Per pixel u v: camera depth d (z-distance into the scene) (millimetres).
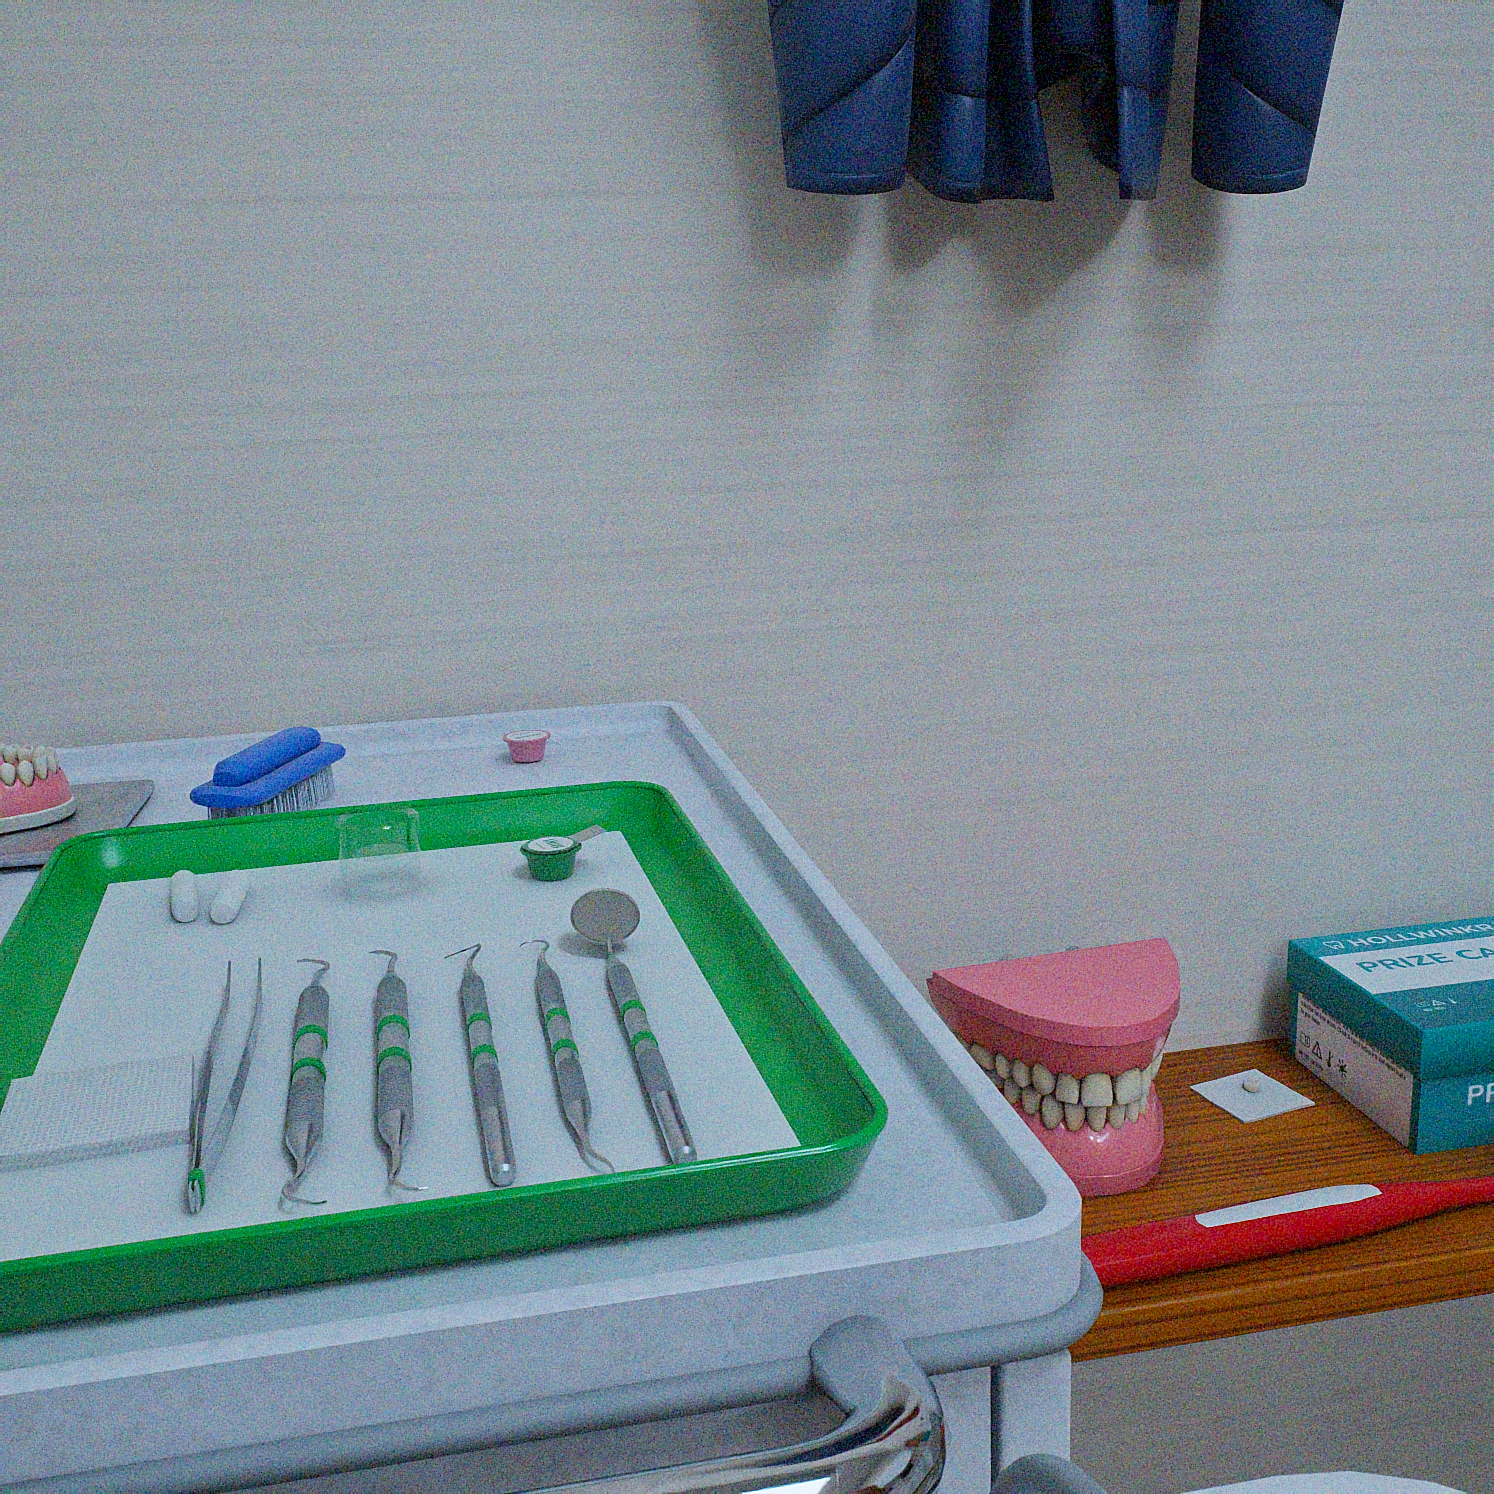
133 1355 341
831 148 788
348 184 825
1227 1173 895
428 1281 389
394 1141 433
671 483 893
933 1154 438
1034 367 920
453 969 563
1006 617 952
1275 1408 1128
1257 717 1000
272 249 825
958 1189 421
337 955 579
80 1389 334
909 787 964
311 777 779
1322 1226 814
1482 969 962
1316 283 943
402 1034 493
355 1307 379
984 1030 895
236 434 842
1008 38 815
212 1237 369
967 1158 434
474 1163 433
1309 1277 798
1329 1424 1141
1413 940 1008
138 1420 338
